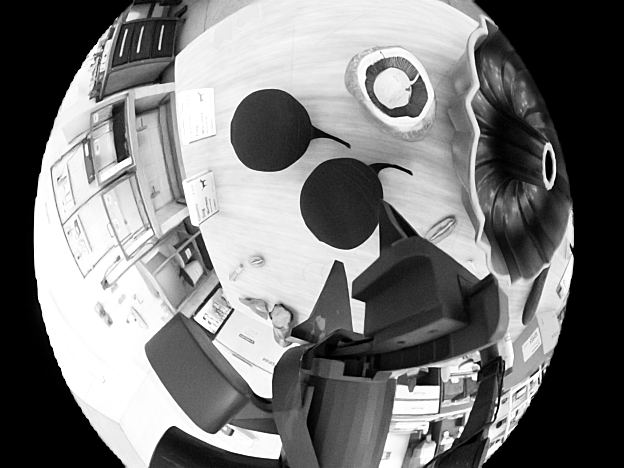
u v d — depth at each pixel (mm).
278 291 387
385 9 70
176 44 737
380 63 103
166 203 1768
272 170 169
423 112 102
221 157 261
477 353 233
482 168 114
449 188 154
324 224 149
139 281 1446
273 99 124
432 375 1171
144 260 1523
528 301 98
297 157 169
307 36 125
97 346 597
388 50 83
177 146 1292
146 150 1278
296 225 274
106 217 923
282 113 128
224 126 228
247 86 183
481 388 117
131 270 1324
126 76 457
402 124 116
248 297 467
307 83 161
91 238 728
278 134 134
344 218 139
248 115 123
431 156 149
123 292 1186
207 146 260
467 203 112
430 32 64
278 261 333
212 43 148
